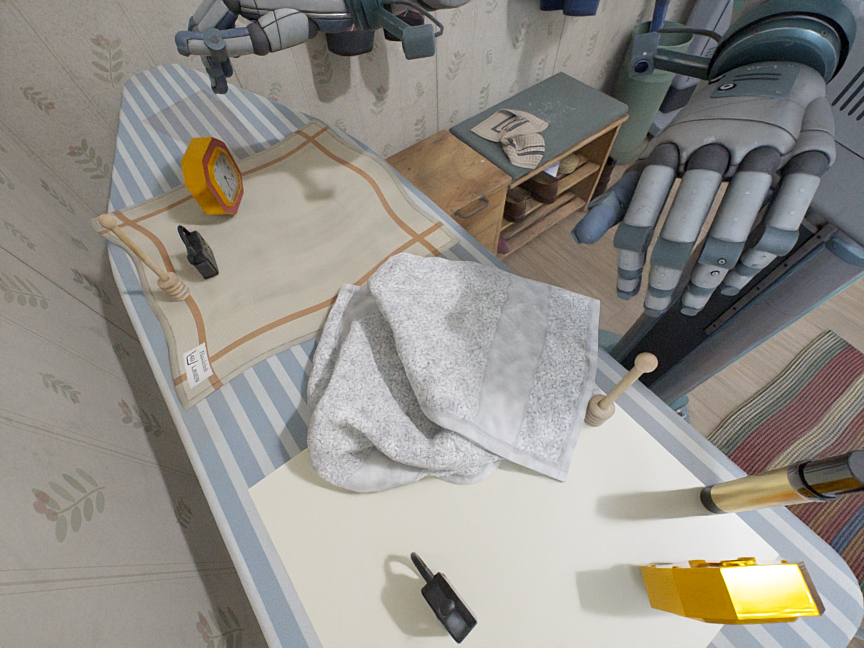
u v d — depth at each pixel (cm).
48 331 41.4
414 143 121.8
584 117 121.9
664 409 32.8
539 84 132.6
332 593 27.2
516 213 127.4
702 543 27.7
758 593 20.0
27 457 28.9
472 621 22.3
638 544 27.9
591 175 149.2
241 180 48.8
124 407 45.9
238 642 38.0
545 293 36.5
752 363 125.5
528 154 112.6
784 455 110.5
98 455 36.3
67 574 26.0
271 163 52.0
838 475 18.9
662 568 23.0
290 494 30.7
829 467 19.4
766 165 18.0
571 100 126.9
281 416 34.1
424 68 105.8
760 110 19.0
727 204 18.9
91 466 34.5
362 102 101.6
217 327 39.1
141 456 42.7
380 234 44.5
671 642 25.0
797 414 115.9
